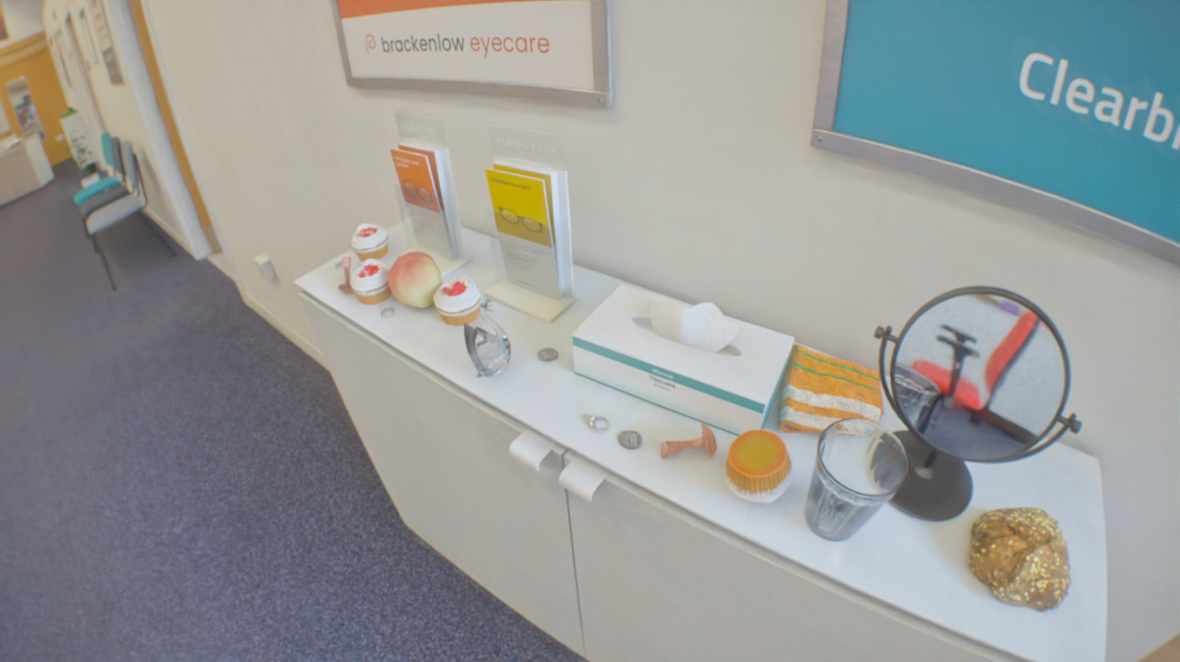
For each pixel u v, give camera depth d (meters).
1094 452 0.453
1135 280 0.356
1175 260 0.310
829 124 0.491
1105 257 0.371
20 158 5.321
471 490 0.815
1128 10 0.254
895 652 0.399
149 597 1.209
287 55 1.075
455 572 1.358
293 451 1.721
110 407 1.897
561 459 0.573
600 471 0.544
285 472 1.643
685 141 0.623
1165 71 0.254
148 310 2.551
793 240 0.603
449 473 0.836
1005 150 0.392
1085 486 0.418
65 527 1.366
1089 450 0.457
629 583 0.649
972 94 0.388
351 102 1.009
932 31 0.382
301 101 1.137
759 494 0.448
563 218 0.678
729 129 0.579
